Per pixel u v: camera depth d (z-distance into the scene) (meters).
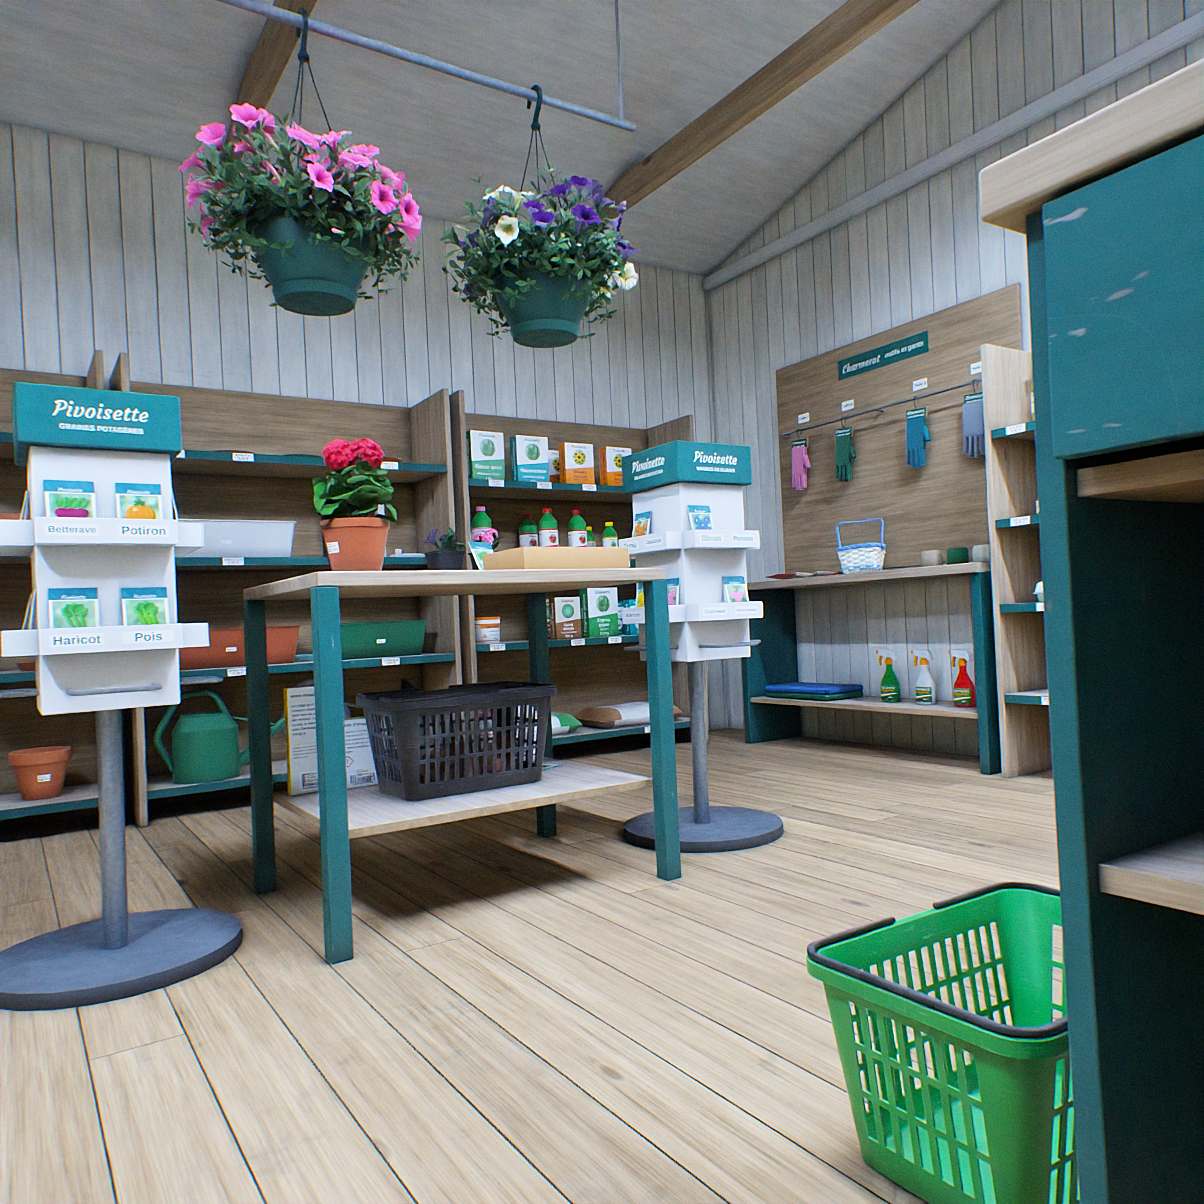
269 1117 1.218
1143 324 0.534
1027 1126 0.873
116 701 1.755
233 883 2.368
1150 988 0.626
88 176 3.464
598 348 4.690
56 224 3.401
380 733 2.163
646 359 4.855
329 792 1.763
